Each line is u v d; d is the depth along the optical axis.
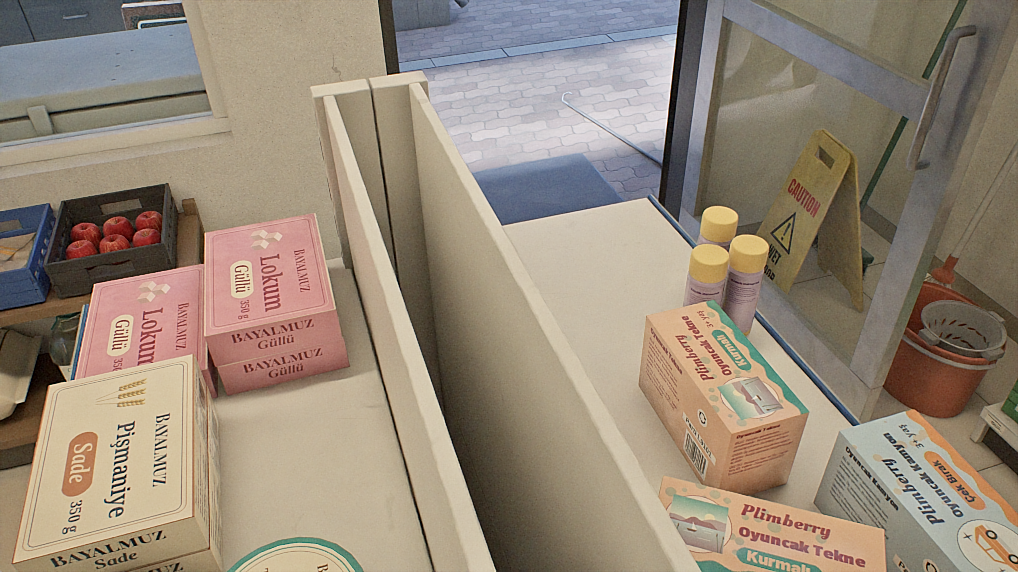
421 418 0.430
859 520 0.578
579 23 5.053
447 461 0.403
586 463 0.453
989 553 0.495
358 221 0.622
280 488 0.661
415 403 0.448
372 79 0.812
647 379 0.723
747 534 0.511
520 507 0.686
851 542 0.504
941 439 0.571
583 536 0.495
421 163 0.828
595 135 3.757
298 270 0.779
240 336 0.714
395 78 0.813
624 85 4.231
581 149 3.644
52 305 1.875
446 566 0.480
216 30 1.956
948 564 0.494
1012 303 2.488
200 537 0.560
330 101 0.771
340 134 0.711
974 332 2.215
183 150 2.111
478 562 0.355
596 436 0.423
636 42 4.753
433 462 0.414
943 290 2.326
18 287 1.833
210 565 0.580
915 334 2.152
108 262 1.868
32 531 0.537
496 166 3.531
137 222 2.036
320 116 0.794
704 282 0.731
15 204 2.053
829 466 0.603
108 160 2.070
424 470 0.490
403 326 0.491
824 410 0.718
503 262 0.552
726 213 0.786
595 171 3.461
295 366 0.757
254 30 1.985
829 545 0.503
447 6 5.008
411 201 0.887
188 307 0.799
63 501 0.557
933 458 0.557
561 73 4.386
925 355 2.156
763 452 0.611
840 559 0.494
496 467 0.766
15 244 2.032
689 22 2.563
